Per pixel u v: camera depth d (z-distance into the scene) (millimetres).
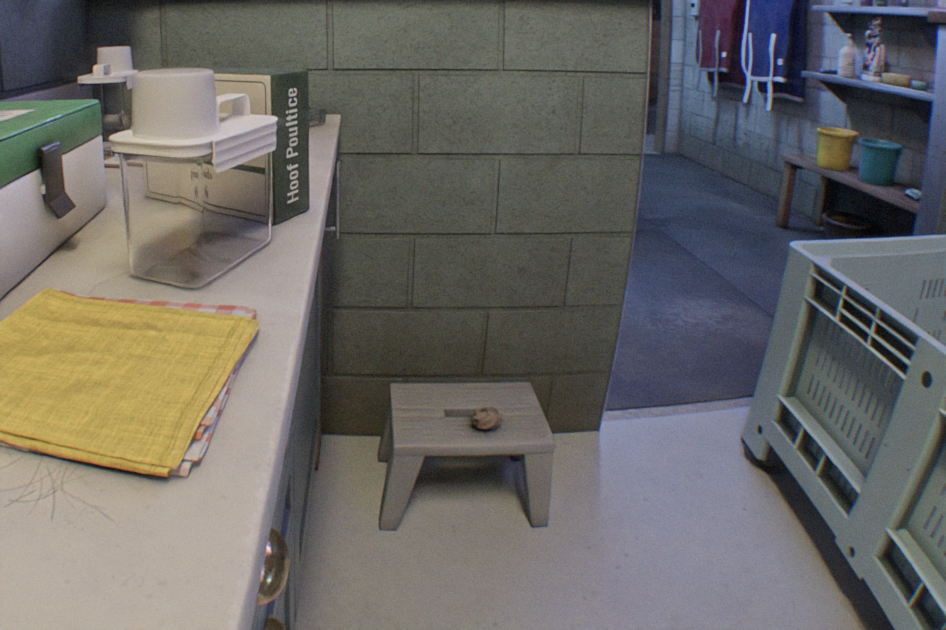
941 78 1308
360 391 1636
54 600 205
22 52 1223
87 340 397
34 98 1239
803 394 1177
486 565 1161
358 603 1091
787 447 1148
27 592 207
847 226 2503
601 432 1573
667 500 1259
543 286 1519
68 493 270
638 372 1842
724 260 2678
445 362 1590
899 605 608
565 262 1504
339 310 1601
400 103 1477
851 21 2741
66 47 1424
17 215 519
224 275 543
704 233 3070
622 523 1217
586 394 1562
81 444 291
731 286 2388
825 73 2770
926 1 2115
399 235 1543
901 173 2360
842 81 2567
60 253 596
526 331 1547
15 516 251
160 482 282
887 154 2237
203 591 215
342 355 1621
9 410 315
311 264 567
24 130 534
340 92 1490
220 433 323
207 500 270
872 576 717
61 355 377
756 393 1340
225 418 336
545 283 1517
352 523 1328
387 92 1476
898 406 792
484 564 1164
